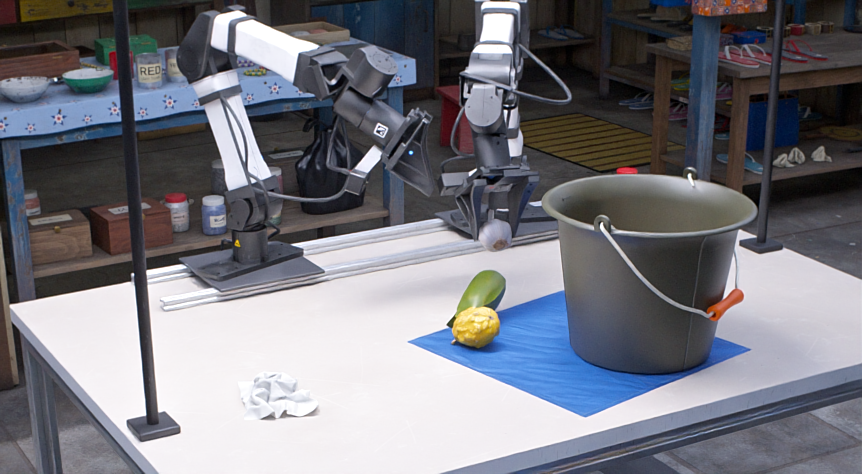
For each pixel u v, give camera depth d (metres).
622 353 2.226
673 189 2.350
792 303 2.523
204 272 2.563
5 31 6.702
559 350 2.328
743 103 5.265
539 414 2.116
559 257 2.735
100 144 6.750
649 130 6.920
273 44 2.386
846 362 2.290
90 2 6.406
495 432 2.063
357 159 4.687
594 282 2.190
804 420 4.028
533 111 7.256
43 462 2.626
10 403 4.145
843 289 2.588
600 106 7.360
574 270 2.218
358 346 2.347
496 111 2.294
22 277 4.212
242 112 2.519
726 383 2.215
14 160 4.064
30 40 6.778
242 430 2.072
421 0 7.198
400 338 2.377
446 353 2.318
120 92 1.855
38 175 6.292
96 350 2.341
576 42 7.790
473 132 2.376
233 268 2.577
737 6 4.916
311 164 4.612
